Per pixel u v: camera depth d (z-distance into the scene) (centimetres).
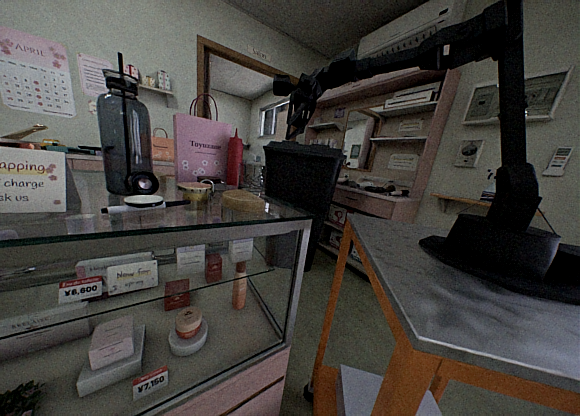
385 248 36.4
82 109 149.8
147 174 38.3
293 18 191.7
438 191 156.7
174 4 160.8
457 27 31.1
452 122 147.6
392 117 184.8
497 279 27.9
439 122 144.7
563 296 25.4
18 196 25.1
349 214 59.7
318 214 152.5
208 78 202.5
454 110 146.3
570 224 105.5
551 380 15.6
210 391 40.6
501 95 32.2
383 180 192.7
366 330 121.0
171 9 160.7
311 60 242.2
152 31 158.4
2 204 24.4
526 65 116.5
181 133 58.7
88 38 141.4
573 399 15.7
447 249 37.5
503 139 32.4
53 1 128.9
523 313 22.3
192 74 180.9
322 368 75.0
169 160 167.0
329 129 256.6
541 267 28.5
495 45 31.8
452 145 148.0
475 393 92.4
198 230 29.4
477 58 35.3
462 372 17.2
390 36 165.4
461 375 17.3
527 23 115.7
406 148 174.9
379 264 29.8
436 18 137.3
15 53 126.7
